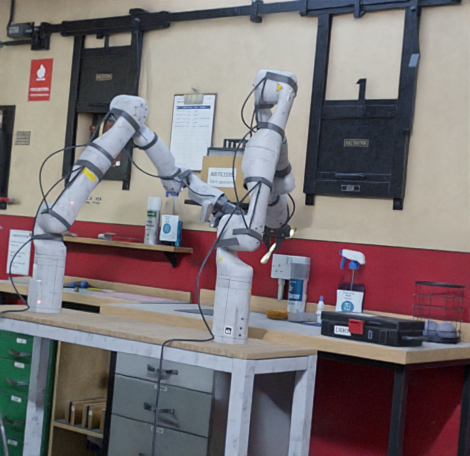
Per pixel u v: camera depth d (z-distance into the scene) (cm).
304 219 361.3
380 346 276.7
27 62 462.9
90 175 299.4
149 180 410.1
